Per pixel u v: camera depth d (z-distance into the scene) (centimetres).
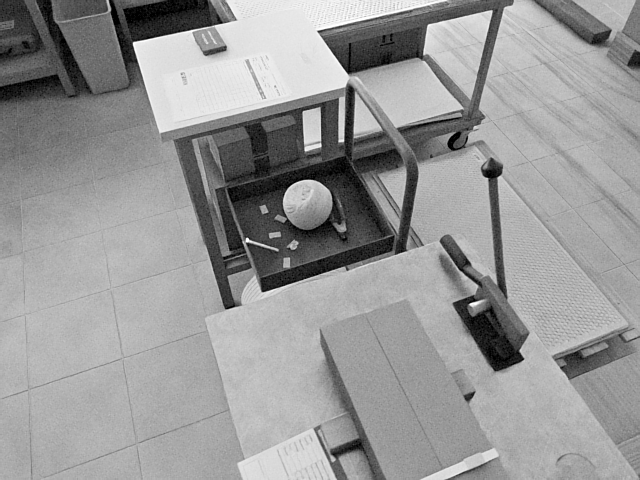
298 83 138.8
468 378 90.7
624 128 255.8
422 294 104.8
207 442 166.7
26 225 224.1
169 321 194.0
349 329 89.9
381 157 246.2
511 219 205.4
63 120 267.2
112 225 223.3
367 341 88.4
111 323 193.9
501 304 94.4
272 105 133.5
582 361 181.4
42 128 263.6
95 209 229.1
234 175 159.8
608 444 86.3
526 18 319.6
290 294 105.4
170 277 206.2
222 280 182.9
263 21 158.4
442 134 231.6
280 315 102.4
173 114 131.6
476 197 213.1
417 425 79.6
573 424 88.5
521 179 235.7
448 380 83.9
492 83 280.0
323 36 175.1
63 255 213.9
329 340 88.6
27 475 161.5
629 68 282.4
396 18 181.0
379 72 249.5
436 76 250.9
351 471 84.5
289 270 119.6
